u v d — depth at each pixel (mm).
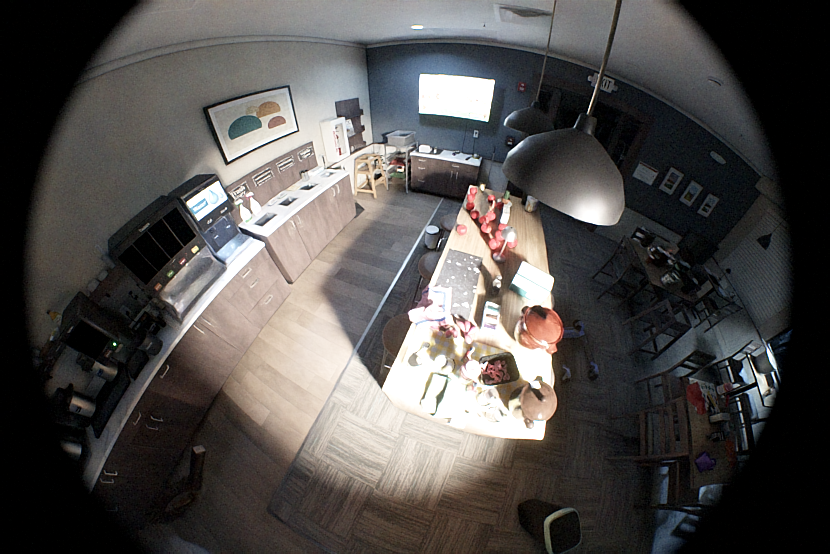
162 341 953
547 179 381
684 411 582
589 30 721
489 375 901
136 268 711
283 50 1374
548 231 3175
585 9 492
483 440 1360
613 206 338
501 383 805
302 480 1111
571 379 1617
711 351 1378
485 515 949
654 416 870
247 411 1421
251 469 1089
